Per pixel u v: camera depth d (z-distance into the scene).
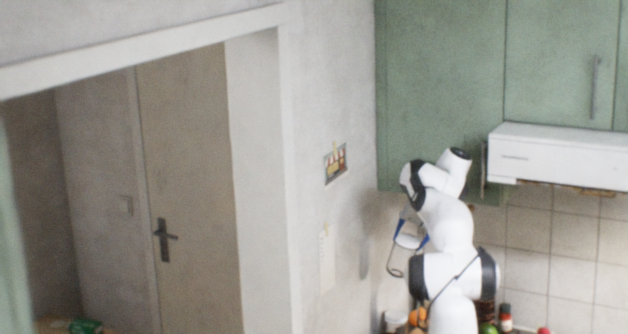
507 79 2.342
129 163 3.581
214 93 3.236
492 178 2.295
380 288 2.757
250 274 2.236
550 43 2.257
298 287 2.218
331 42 2.268
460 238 1.951
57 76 1.395
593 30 2.194
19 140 3.539
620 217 2.624
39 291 3.733
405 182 2.258
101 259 3.831
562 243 2.739
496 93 2.368
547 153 2.202
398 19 2.448
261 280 2.224
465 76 2.398
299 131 2.170
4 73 1.298
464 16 2.351
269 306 2.235
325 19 2.224
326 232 2.365
